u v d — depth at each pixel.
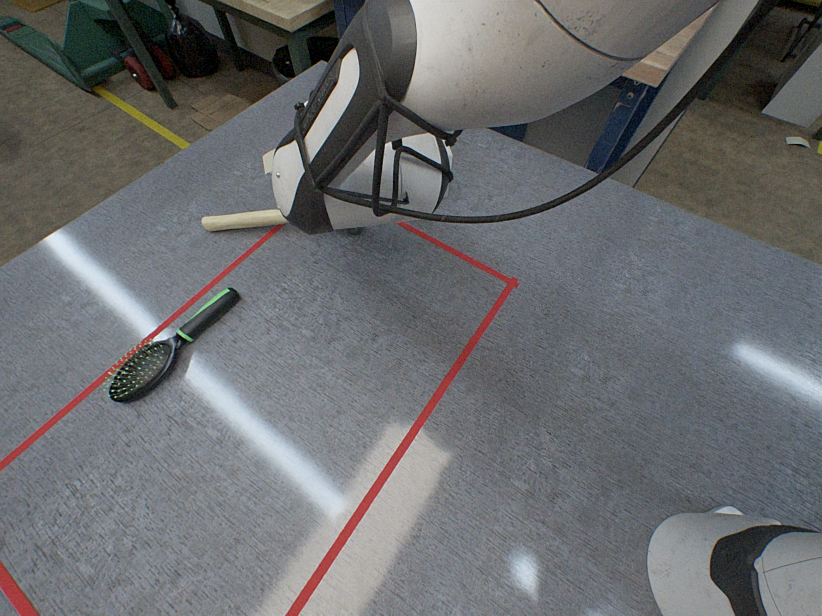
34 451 0.500
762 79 2.339
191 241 0.685
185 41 2.180
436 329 0.593
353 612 0.414
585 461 0.493
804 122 2.082
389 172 0.356
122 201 0.737
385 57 0.194
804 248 1.653
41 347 0.577
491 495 0.473
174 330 0.592
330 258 0.665
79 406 0.531
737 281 0.639
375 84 0.204
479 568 0.434
